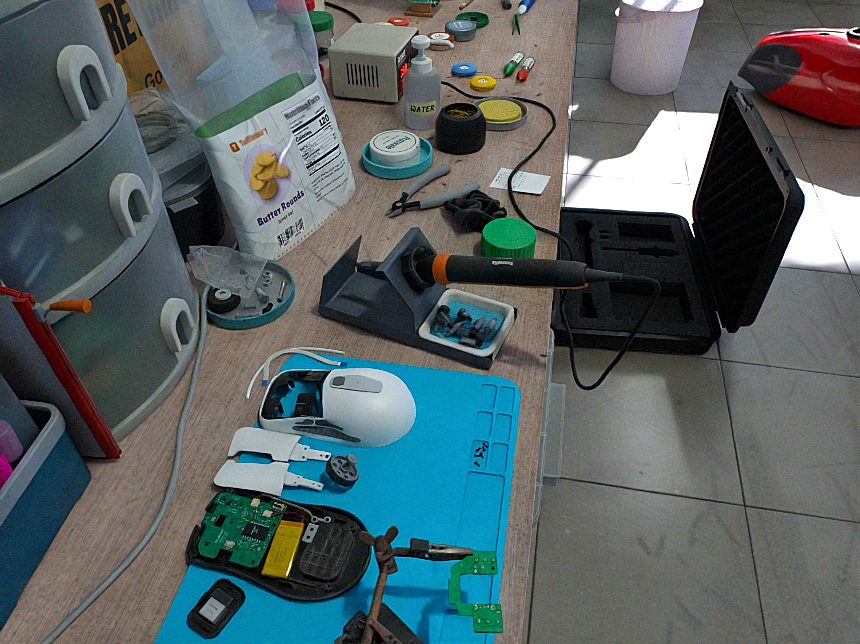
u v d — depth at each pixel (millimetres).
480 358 549
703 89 2673
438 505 459
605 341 1569
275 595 414
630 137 2384
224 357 572
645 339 1535
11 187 364
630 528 1254
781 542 1225
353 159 820
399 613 405
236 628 399
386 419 488
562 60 1038
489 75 999
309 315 610
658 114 2514
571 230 1855
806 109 2424
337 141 707
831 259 1845
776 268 1373
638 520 1266
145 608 412
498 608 356
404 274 549
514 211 729
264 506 455
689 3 2458
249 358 571
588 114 2523
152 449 502
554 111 907
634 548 1224
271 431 502
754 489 1309
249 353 576
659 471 1345
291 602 411
